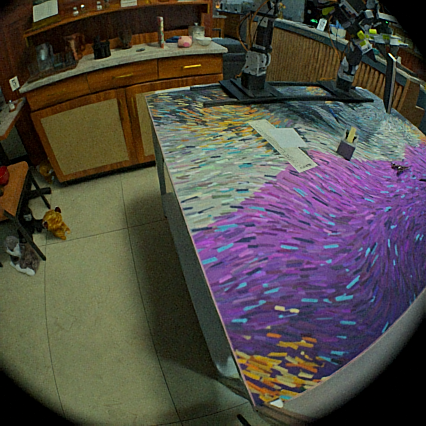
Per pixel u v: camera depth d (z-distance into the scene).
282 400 0.235
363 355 0.250
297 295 0.372
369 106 0.998
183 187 0.564
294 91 1.010
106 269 1.247
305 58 1.932
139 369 0.859
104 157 1.601
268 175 0.592
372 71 1.239
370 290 0.353
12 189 1.052
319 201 0.528
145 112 1.461
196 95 0.929
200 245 0.455
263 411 0.195
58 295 1.102
